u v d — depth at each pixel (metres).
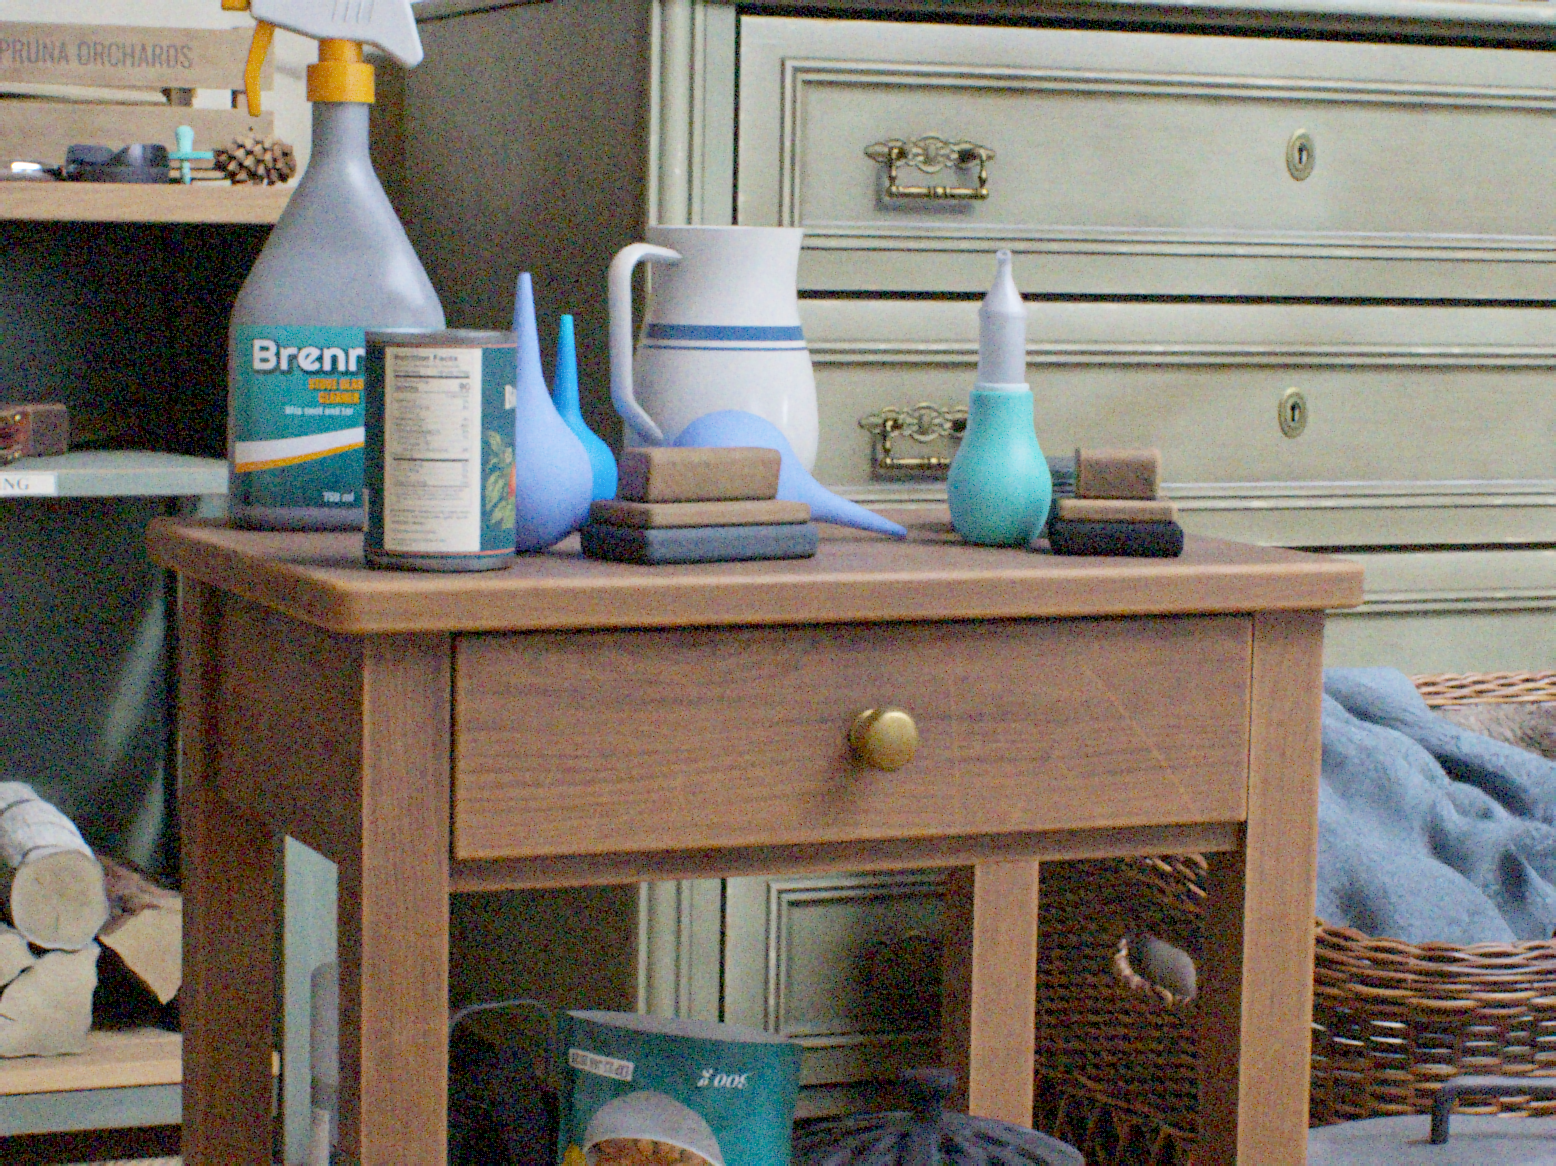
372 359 1.587
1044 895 2.844
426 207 3.309
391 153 3.427
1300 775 1.732
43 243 3.276
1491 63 3.055
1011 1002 2.015
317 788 1.659
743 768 1.620
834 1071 2.912
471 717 1.570
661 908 2.842
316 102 1.783
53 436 3.062
